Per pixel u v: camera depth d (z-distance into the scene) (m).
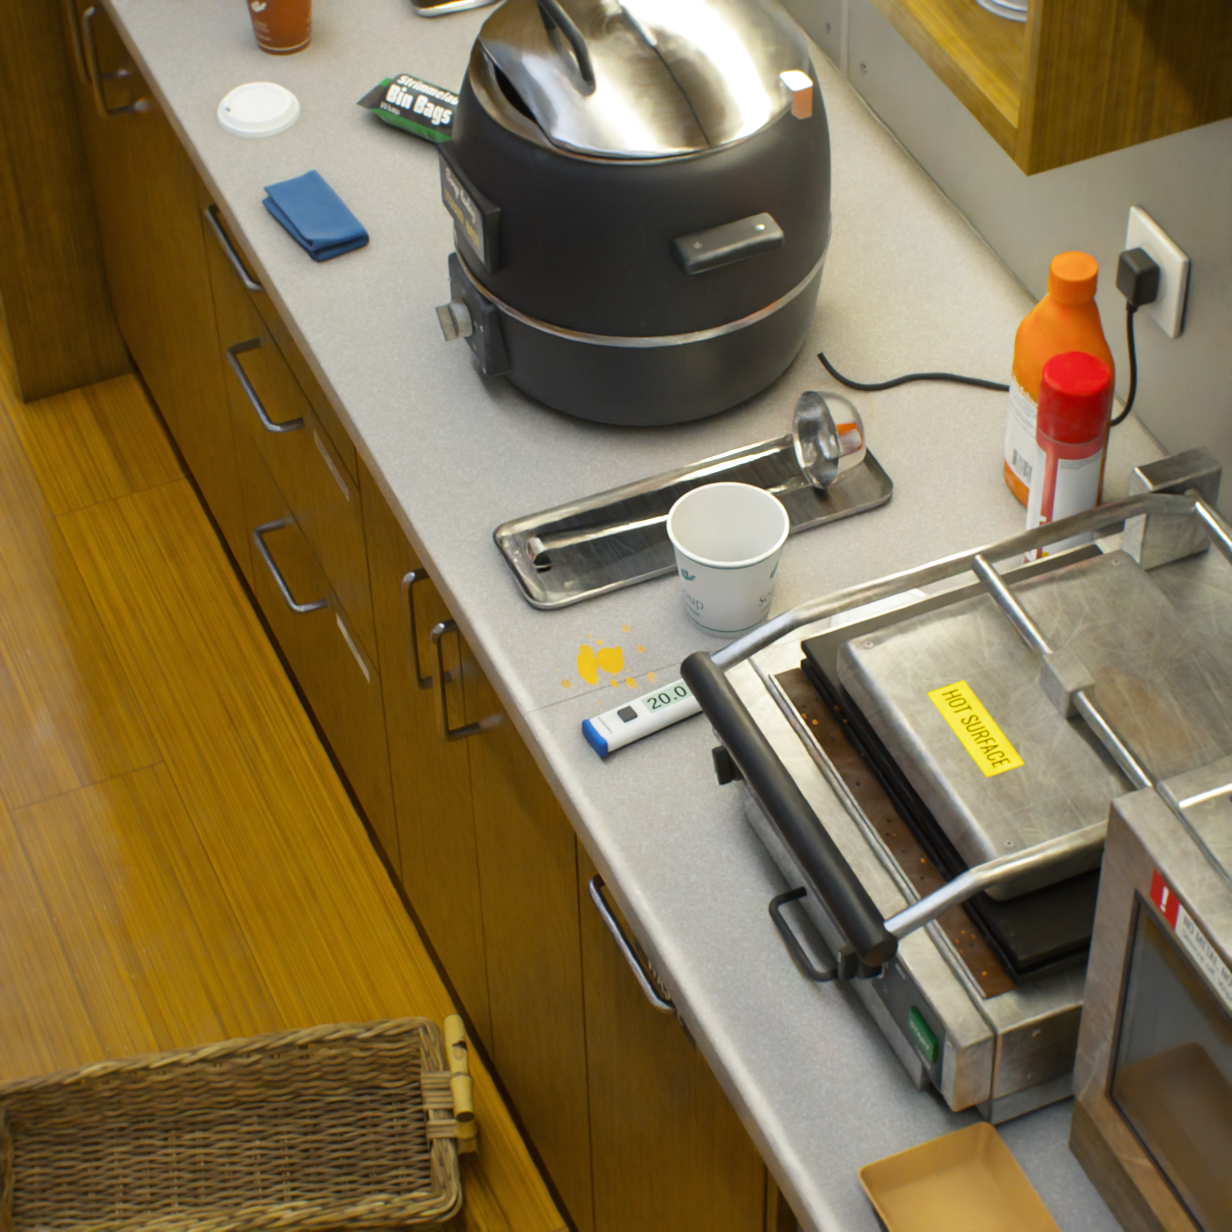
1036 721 2.194
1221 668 2.230
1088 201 2.676
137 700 3.775
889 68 2.984
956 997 2.110
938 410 2.729
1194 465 2.358
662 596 2.569
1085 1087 2.044
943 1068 2.120
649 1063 2.603
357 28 3.175
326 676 3.466
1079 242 2.716
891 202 2.945
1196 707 2.200
